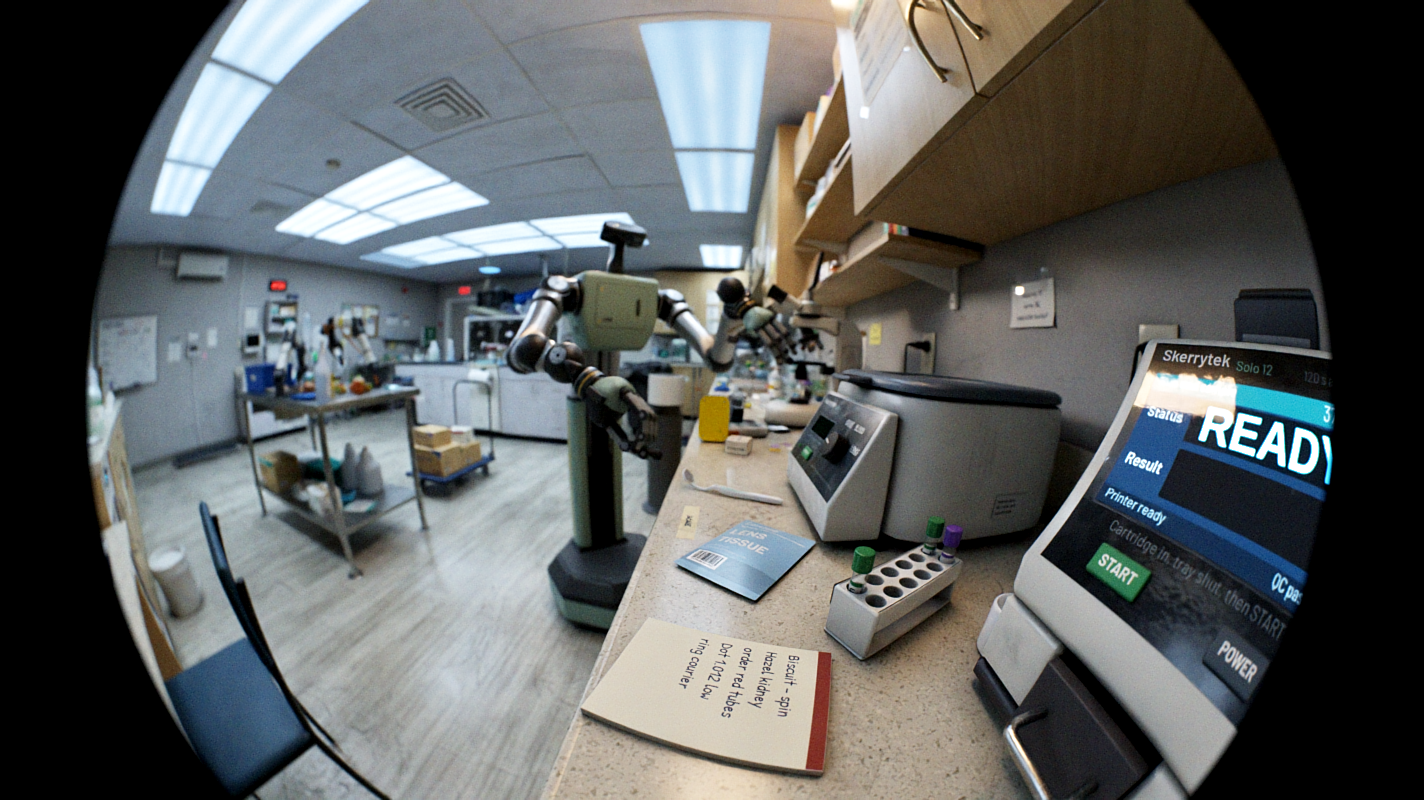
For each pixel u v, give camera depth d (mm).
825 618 276
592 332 1207
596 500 1491
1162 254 197
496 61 1072
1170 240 177
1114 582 90
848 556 380
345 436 3310
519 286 6405
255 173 877
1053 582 129
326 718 415
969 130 272
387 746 468
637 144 2086
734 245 4547
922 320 938
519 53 1057
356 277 4206
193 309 1163
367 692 619
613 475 1528
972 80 211
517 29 895
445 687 803
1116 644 71
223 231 1167
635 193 2937
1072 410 403
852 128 572
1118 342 303
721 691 192
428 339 6253
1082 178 255
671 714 171
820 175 1509
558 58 1154
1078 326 385
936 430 347
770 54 1179
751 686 197
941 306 832
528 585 1519
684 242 4503
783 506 525
